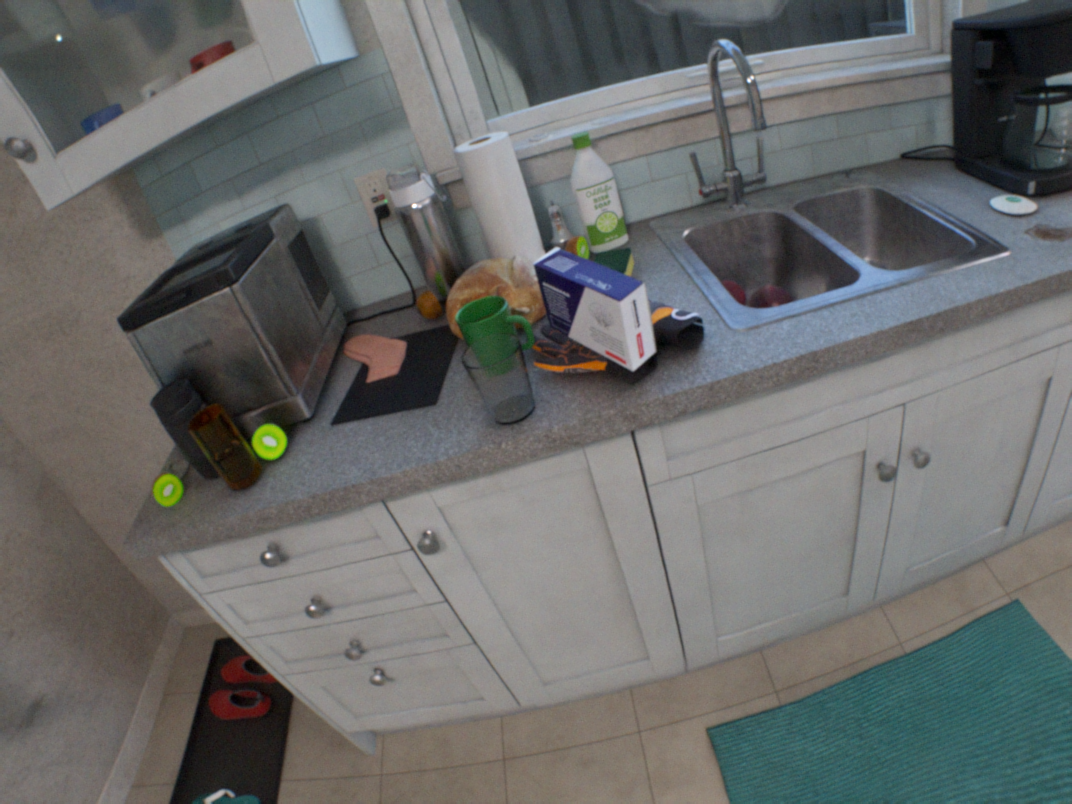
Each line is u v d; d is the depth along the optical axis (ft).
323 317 3.647
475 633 3.529
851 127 3.865
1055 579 3.803
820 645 4.242
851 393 2.814
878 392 2.816
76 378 4.390
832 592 3.762
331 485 2.673
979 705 3.320
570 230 3.911
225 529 2.733
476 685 3.881
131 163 2.821
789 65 3.794
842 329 2.524
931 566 3.757
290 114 3.534
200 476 3.085
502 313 2.884
